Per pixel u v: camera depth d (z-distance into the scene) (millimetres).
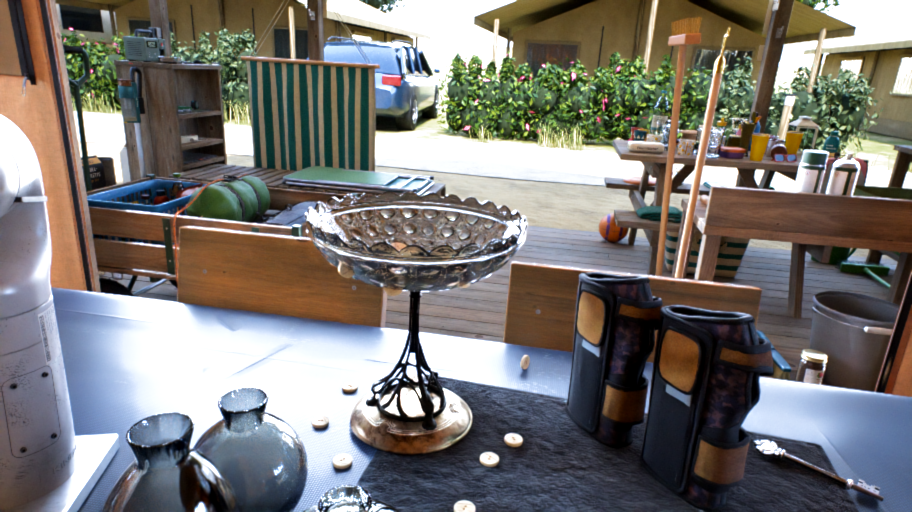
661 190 3321
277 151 4735
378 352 866
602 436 676
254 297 1063
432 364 840
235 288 1067
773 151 3318
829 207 1768
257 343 876
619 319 631
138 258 2361
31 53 1982
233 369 801
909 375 1770
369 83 4419
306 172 4263
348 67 4406
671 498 597
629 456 657
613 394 646
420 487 591
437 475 610
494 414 721
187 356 830
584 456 652
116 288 2453
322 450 646
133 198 2829
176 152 4336
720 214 1828
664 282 934
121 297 1005
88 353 826
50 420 535
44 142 2072
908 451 707
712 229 1848
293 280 1049
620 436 665
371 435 653
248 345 869
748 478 634
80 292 1018
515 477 613
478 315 2962
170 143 4324
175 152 4338
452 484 598
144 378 770
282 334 906
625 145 3691
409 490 587
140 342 863
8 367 496
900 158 3882
